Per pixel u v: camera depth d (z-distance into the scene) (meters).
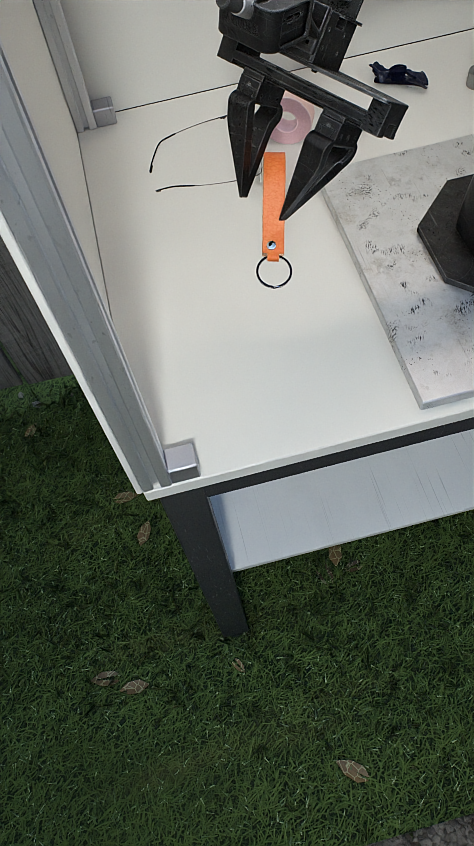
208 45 0.932
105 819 1.141
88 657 1.277
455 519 1.350
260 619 1.286
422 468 1.160
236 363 0.737
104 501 1.441
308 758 1.160
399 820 1.101
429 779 1.127
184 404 0.716
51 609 1.333
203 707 1.216
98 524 1.416
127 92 0.961
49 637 1.305
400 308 0.734
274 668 1.239
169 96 0.981
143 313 0.784
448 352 0.699
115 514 1.424
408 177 0.835
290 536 1.120
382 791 1.125
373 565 1.318
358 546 1.340
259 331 0.756
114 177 0.909
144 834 1.125
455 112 0.912
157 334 0.767
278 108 0.543
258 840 1.106
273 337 0.750
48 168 0.364
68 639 1.297
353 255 0.784
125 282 0.811
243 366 0.734
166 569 1.353
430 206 0.794
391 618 1.265
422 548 1.326
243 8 0.390
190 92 0.983
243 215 0.850
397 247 0.778
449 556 1.314
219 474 0.672
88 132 0.963
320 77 0.978
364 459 1.179
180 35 0.911
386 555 1.326
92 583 1.352
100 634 1.299
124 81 0.947
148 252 0.833
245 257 0.814
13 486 1.480
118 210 0.876
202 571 0.928
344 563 1.326
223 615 1.134
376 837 1.093
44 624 1.319
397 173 0.840
